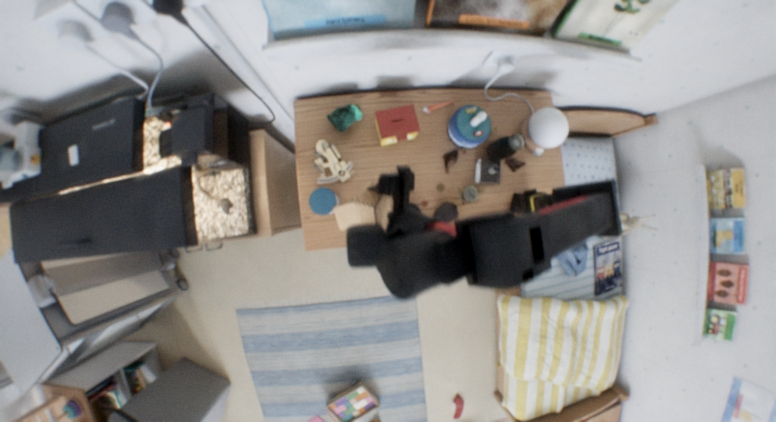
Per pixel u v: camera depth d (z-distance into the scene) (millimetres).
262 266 1458
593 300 1315
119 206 411
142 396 947
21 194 352
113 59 351
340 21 355
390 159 748
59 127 365
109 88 428
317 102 724
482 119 651
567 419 1225
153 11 265
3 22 171
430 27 388
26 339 516
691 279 932
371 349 1525
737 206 693
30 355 517
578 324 1232
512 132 786
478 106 774
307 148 723
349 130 735
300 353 1480
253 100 696
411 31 367
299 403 1481
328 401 1454
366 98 739
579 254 1190
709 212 816
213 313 1425
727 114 694
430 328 1566
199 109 406
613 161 1236
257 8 359
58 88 351
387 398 1540
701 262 820
